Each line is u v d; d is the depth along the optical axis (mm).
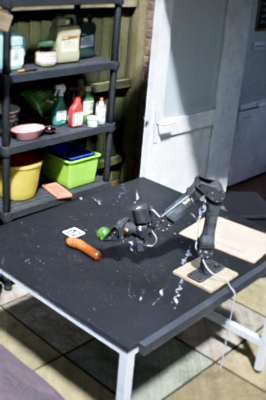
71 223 2819
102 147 4901
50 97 4037
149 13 4614
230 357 3287
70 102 4120
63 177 3909
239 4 4135
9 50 3105
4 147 3317
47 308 3588
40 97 3999
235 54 4310
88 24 3666
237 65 4379
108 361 3177
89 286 2325
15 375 1555
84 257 2532
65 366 3105
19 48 3252
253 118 5483
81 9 4214
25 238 2642
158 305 2242
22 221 2794
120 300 2252
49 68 3385
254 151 5709
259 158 5833
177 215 2330
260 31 5972
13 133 3433
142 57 4755
